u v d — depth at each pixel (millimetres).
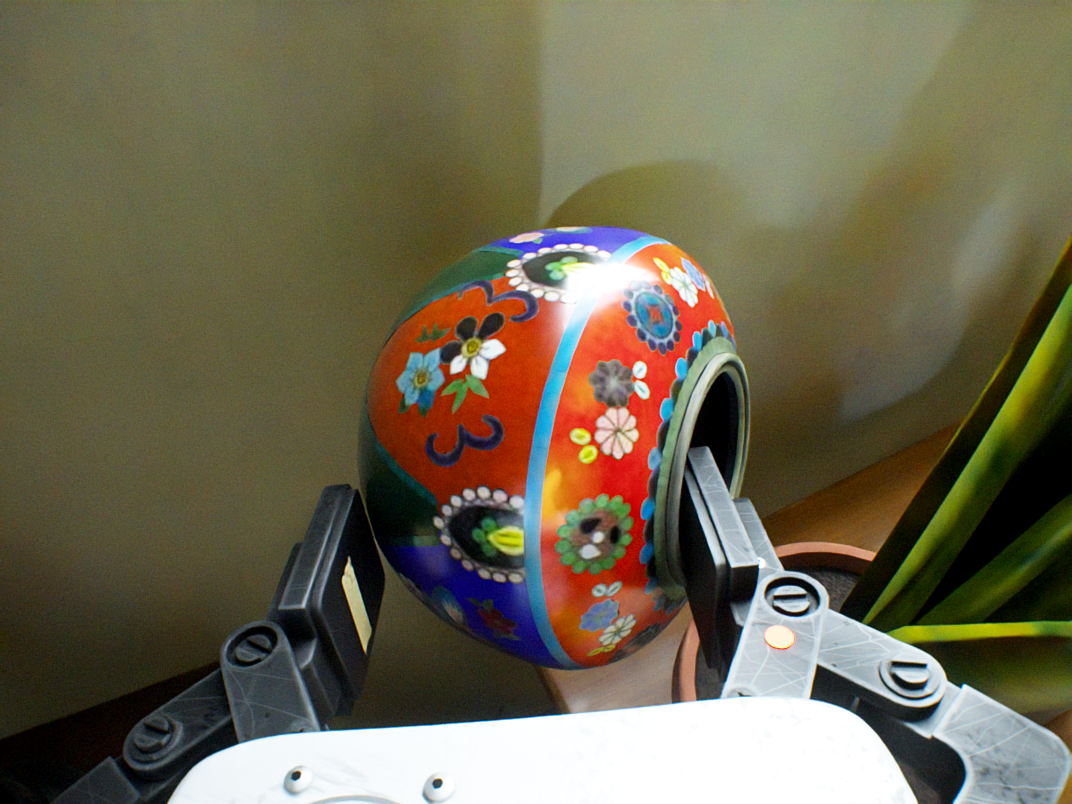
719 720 83
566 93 241
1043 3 304
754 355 434
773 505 659
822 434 583
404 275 271
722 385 194
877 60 290
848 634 106
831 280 409
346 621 131
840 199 354
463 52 214
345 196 234
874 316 468
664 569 139
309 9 184
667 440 130
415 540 135
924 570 198
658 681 434
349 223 243
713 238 334
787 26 257
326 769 82
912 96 318
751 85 273
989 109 351
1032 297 585
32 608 312
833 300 427
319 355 281
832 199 351
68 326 220
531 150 253
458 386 126
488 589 129
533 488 119
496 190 260
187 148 197
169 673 411
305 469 328
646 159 279
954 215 418
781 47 264
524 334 124
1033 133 389
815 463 627
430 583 140
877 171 350
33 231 192
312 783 80
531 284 130
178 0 166
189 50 177
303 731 95
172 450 282
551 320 124
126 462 275
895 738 97
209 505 317
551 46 225
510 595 128
